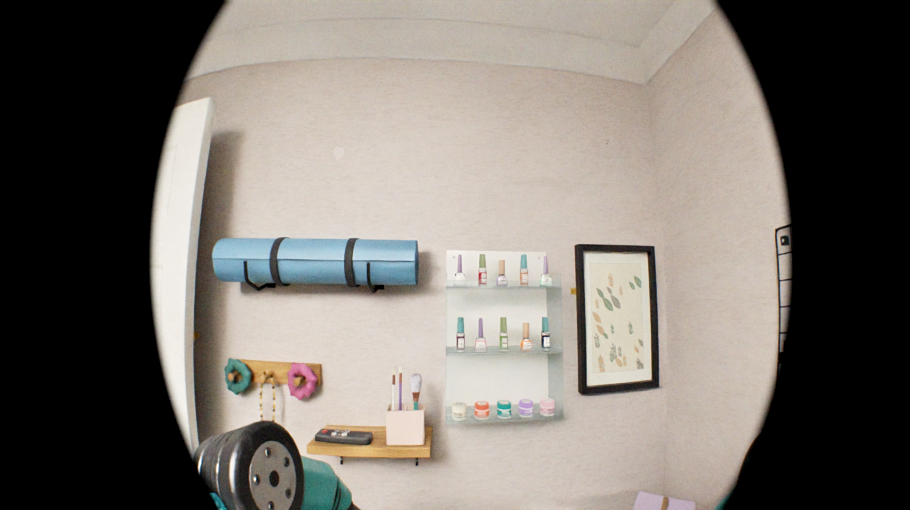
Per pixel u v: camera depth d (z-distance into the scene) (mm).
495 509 857
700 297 817
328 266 769
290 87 930
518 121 991
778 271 539
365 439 726
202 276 841
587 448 902
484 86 992
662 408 938
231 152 889
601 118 1023
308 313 866
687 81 843
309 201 899
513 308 921
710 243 781
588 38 966
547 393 904
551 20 916
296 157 909
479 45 983
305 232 889
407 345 884
